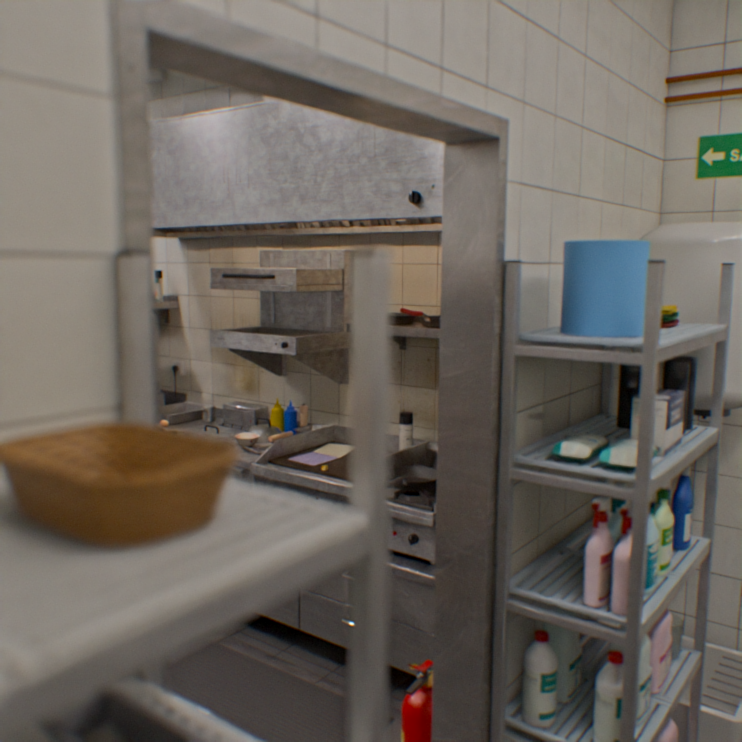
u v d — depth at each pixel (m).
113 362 0.983
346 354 3.901
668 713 2.101
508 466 1.910
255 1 1.124
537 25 1.896
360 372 0.743
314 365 3.735
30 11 0.852
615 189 2.463
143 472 0.821
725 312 2.253
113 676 0.522
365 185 2.555
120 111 0.954
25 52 0.852
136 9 0.959
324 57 1.256
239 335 3.712
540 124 1.960
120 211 0.970
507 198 1.846
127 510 0.636
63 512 0.667
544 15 1.921
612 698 1.870
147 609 0.542
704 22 2.730
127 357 0.971
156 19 0.985
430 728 2.202
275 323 4.065
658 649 2.139
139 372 0.971
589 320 1.828
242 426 4.148
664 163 2.866
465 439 1.927
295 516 0.759
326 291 3.824
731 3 2.671
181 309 4.663
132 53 0.960
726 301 2.248
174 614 0.559
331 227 3.785
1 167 0.842
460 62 1.611
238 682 3.199
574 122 2.140
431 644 2.927
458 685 2.025
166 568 0.616
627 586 1.813
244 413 4.169
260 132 2.819
